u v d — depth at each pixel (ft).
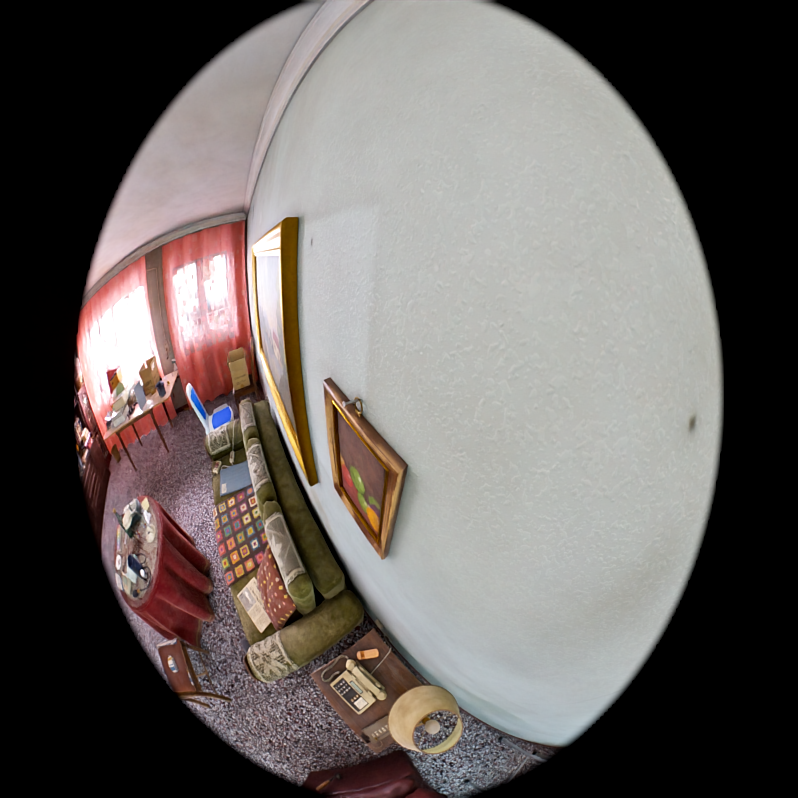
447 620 0.909
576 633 0.271
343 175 0.644
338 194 0.702
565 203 0.207
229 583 2.463
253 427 4.313
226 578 2.510
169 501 3.596
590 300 0.235
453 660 1.065
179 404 6.791
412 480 0.793
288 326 1.400
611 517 0.237
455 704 1.003
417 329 0.587
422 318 0.562
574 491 0.323
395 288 0.609
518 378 0.397
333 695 1.395
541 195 0.238
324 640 2.184
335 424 1.219
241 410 4.673
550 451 0.365
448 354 0.528
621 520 0.212
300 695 1.758
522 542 0.456
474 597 0.671
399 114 0.369
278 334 2.111
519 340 0.376
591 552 0.278
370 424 0.926
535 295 0.323
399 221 0.521
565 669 0.260
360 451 1.061
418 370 0.625
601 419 0.259
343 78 0.415
